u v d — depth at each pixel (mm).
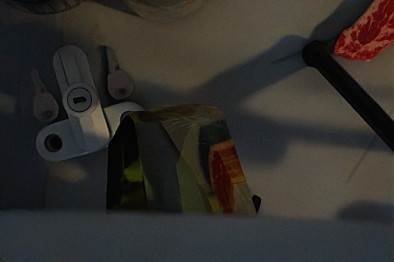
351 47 559
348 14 569
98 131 545
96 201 569
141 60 570
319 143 568
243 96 569
